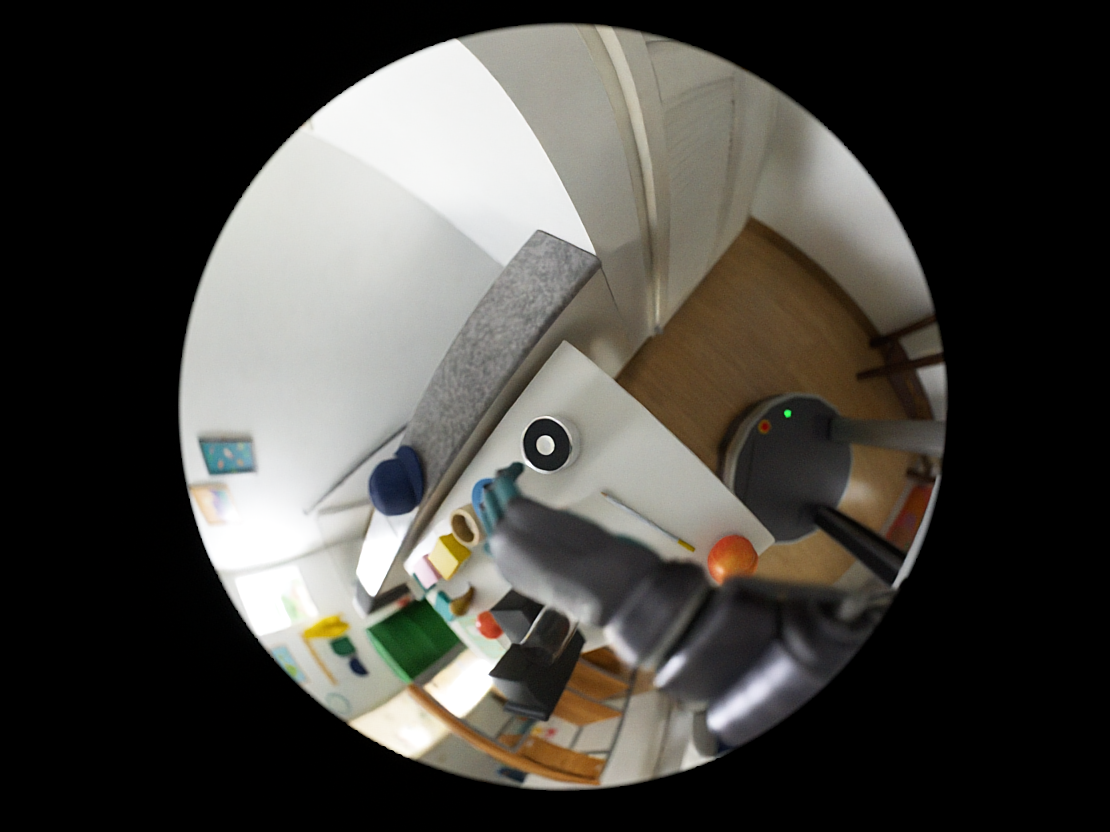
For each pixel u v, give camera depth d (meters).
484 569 0.487
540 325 0.373
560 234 0.350
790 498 0.583
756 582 0.057
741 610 0.052
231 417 0.427
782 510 0.592
